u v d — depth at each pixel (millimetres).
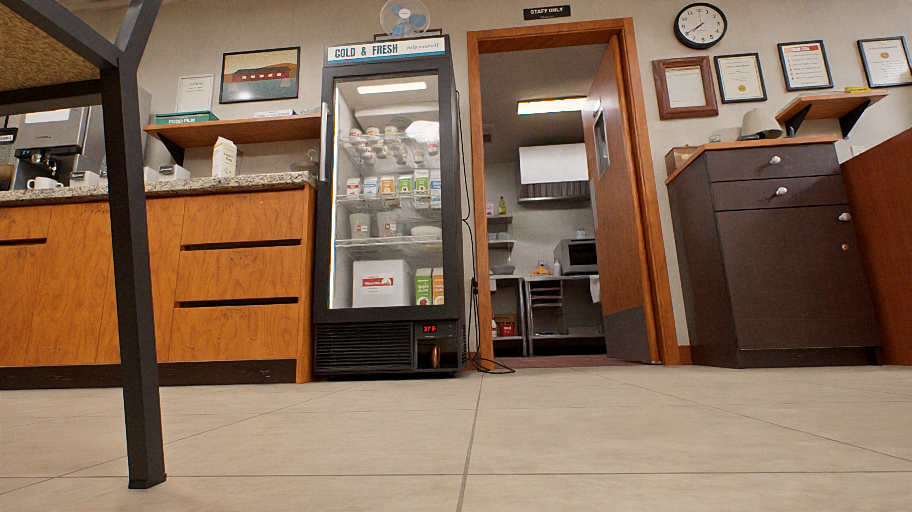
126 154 418
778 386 1122
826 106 2273
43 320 1854
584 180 4843
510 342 5237
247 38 2862
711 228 1948
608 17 2657
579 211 5501
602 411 805
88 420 890
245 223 1865
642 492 368
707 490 368
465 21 2741
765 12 2571
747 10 2584
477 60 2670
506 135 4983
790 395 944
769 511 320
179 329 1791
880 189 1775
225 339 1765
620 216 2664
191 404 1120
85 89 438
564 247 4716
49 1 355
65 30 367
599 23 2639
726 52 2539
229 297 1801
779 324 1785
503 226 5549
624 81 2626
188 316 1800
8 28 370
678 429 622
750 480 391
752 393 998
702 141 2439
